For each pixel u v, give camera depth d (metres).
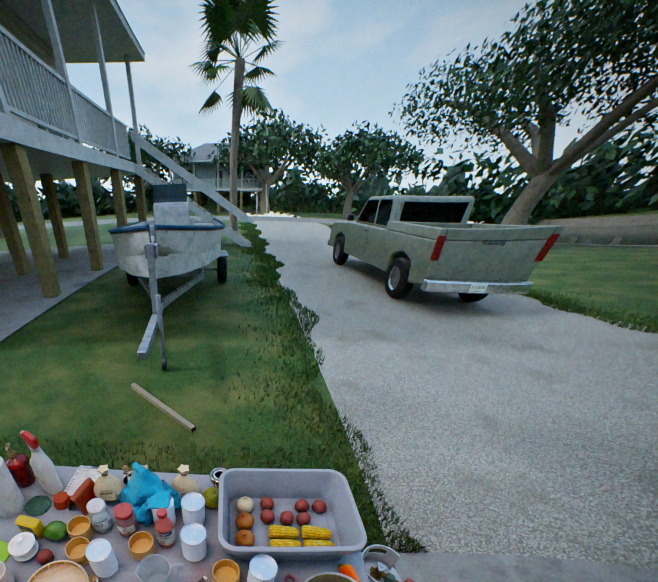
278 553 0.902
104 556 0.906
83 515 1.092
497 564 1.690
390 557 1.339
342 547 0.896
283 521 1.092
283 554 0.905
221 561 0.967
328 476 1.151
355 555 1.009
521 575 1.638
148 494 1.122
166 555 1.026
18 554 0.957
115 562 0.958
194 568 0.989
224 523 1.001
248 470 1.156
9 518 1.130
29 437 1.079
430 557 1.741
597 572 1.660
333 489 1.155
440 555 1.748
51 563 0.960
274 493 1.198
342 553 0.897
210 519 1.141
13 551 0.961
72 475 1.314
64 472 1.327
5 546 1.031
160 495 1.084
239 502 1.137
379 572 1.284
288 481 1.169
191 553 0.968
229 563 0.975
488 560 1.710
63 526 1.041
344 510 1.060
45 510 1.160
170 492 1.089
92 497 1.184
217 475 1.247
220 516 0.997
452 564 1.700
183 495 1.146
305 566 0.986
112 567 0.944
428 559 1.732
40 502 1.181
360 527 0.948
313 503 1.146
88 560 0.901
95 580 0.933
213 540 1.072
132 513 1.029
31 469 1.253
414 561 1.727
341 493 1.102
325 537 1.032
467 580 1.622
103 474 1.124
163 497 1.081
